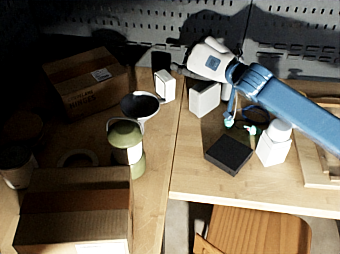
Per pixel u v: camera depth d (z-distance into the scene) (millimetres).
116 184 744
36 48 1208
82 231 669
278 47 1139
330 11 1118
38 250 673
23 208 700
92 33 1190
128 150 838
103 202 711
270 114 1114
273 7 1047
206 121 1087
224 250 1310
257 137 1045
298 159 982
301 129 817
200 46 967
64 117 1086
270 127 895
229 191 912
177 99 1156
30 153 866
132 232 798
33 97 1146
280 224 1389
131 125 833
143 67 1271
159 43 1186
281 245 1330
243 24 1098
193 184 924
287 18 1068
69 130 1049
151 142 1022
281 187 924
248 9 1059
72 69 1060
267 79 849
